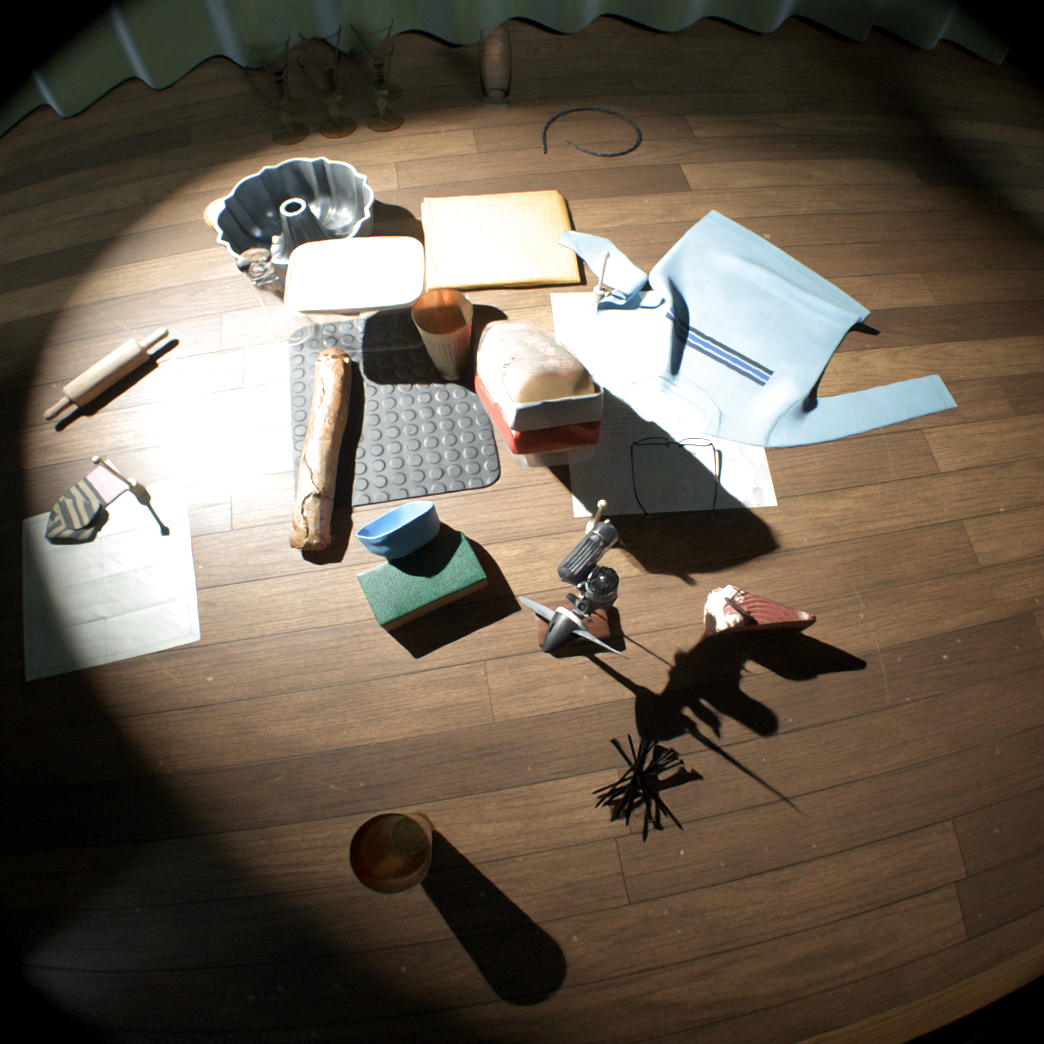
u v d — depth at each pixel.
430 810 0.720
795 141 1.169
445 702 0.765
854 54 1.317
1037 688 0.789
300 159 0.969
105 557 0.815
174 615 0.791
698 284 1.011
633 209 1.074
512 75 1.214
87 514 0.818
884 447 0.915
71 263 1.007
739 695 0.779
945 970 0.659
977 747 0.760
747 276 1.019
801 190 1.113
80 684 0.754
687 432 0.912
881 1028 0.635
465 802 0.724
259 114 1.156
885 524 0.870
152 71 1.109
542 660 0.787
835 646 0.804
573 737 0.755
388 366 0.935
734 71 1.252
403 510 0.840
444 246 1.010
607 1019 0.641
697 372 0.948
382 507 0.855
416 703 0.763
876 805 0.733
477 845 0.707
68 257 1.012
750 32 1.323
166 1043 0.604
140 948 0.645
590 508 0.864
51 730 0.731
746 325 0.985
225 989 0.635
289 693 0.762
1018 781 0.744
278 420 0.900
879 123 1.212
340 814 0.714
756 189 1.108
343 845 0.702
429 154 1.114
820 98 1.232
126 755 0.726
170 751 0.730
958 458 0.914
